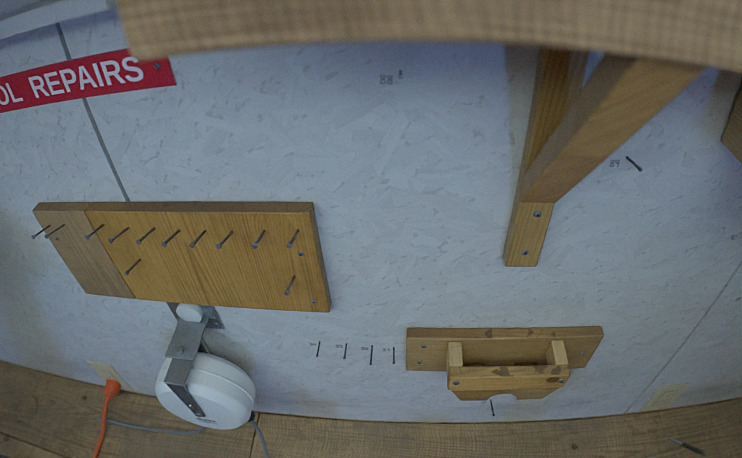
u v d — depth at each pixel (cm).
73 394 86.3
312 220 45.9
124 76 36.8
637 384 71.5
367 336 63.0
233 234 47.5
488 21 15.5
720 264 49.3
